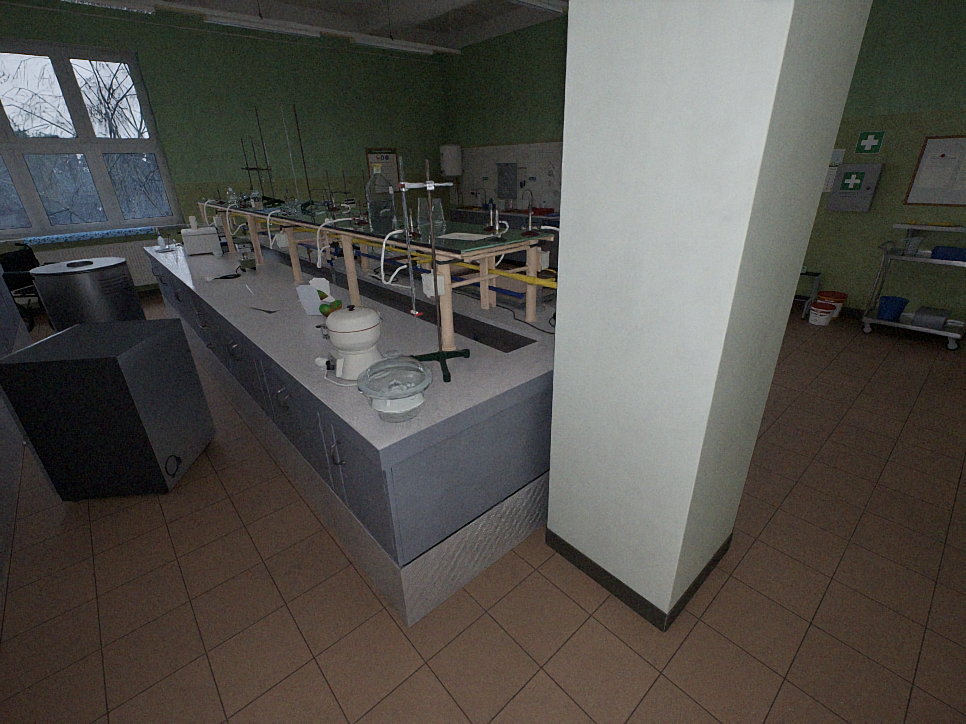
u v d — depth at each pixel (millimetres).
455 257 1842
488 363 1935
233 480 2625
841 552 2037
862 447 2754
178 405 2645
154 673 1627
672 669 1592
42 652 1710
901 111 4198
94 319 3195
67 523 2338
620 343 1486
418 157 8771
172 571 2040
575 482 1853
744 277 1192
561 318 1650
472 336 2519
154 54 5834
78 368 2176
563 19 6446
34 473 2737
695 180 1163
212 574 2019
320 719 1477
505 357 1989
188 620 1815
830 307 4647
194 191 6538
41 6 5094
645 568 1696
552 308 2628
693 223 1198
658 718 1454
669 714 1464
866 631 1699
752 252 1178
